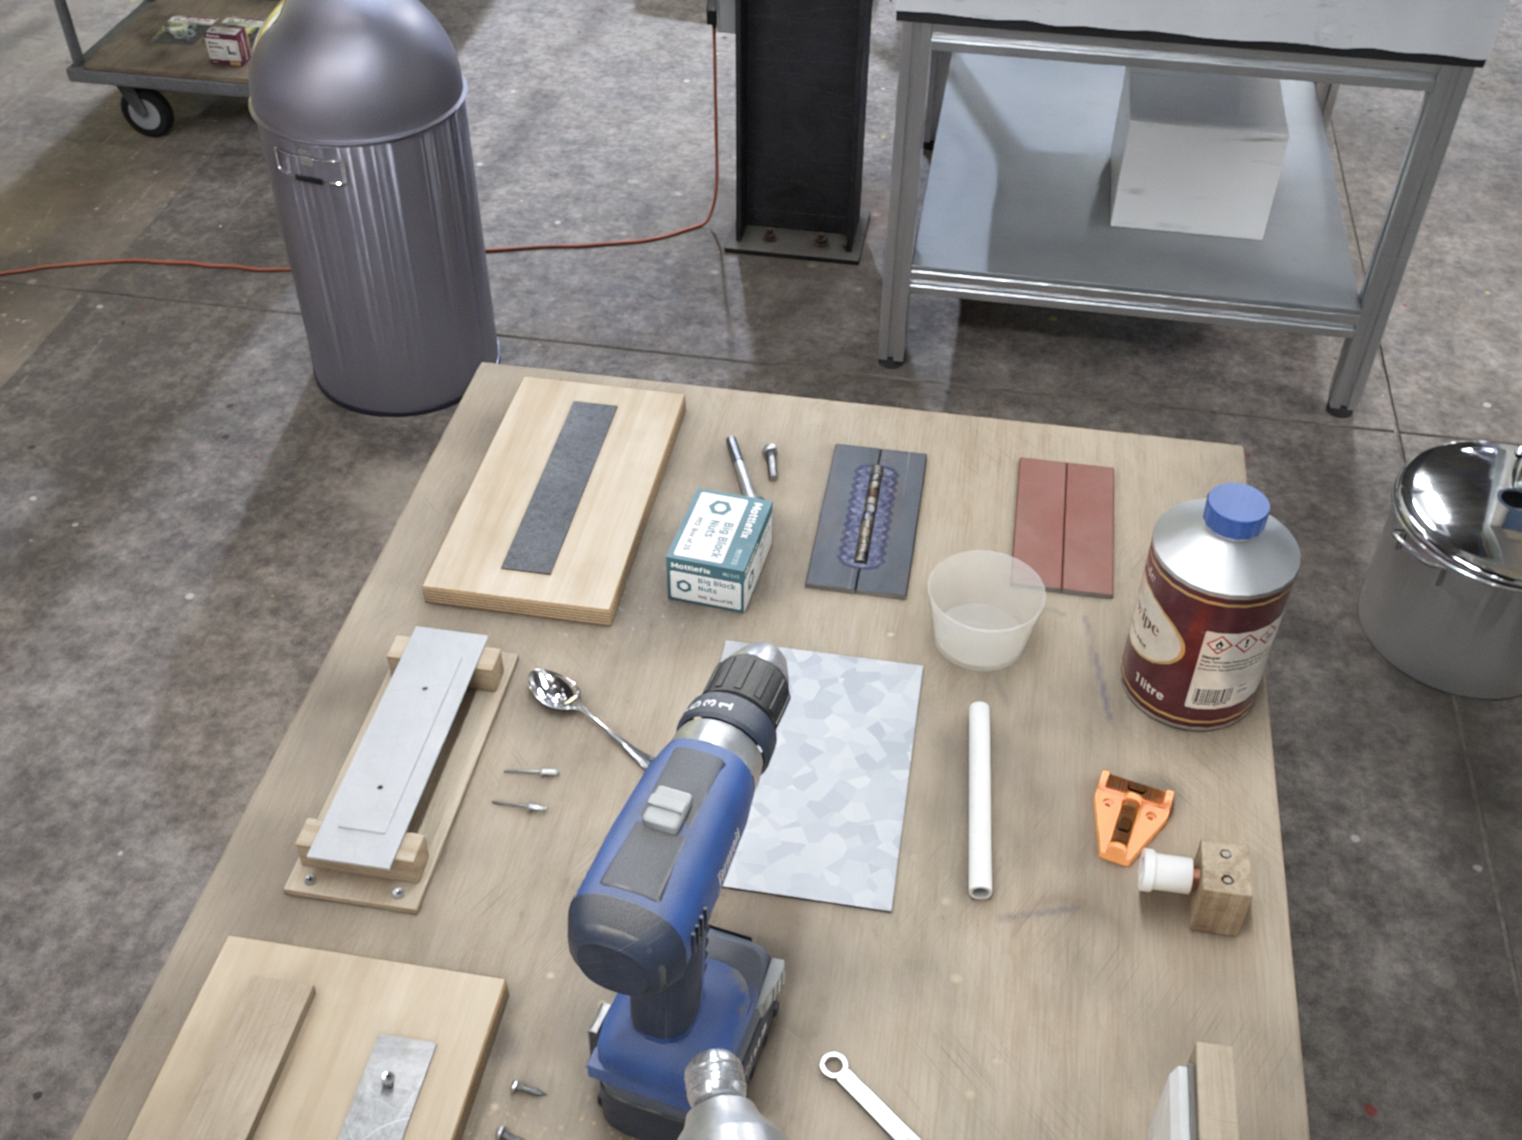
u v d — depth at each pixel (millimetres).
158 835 2127
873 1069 903
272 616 2445
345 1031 899
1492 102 3808
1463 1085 1869
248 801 2172
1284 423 2839
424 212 2585
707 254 3254
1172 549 1030
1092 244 2847
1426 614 2282
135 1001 1937
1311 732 2285
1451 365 2980
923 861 1013
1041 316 3092
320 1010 909
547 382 1371
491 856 1013
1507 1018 1937
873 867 1007
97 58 3468
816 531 1254
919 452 1331
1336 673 2374
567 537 1219
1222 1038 920
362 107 2425
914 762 1075
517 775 1064
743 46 3003
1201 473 1313
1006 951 963
